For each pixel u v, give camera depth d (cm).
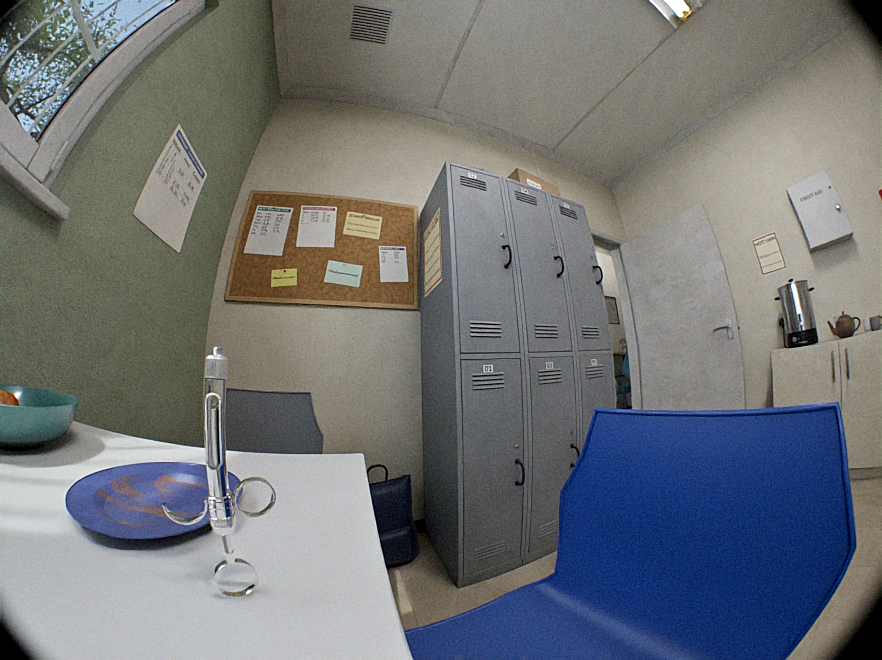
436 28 103.4
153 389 59.0
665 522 20.7
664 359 169.3
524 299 100.6
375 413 117.1
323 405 110.3
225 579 9.0
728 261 128.6
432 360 109.8
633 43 88.1
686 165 150.9
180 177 63.1
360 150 144.2
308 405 78.1
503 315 95.7
